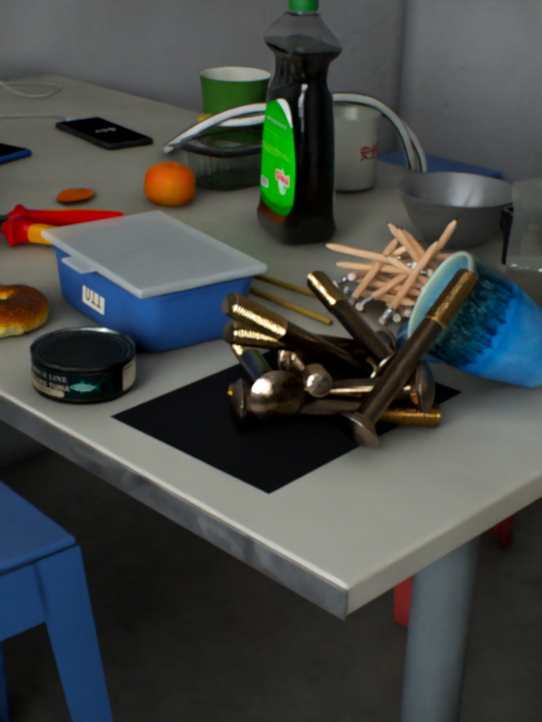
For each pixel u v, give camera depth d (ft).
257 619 6.469
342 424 2.998
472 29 8.932
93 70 7.412
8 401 3.259
